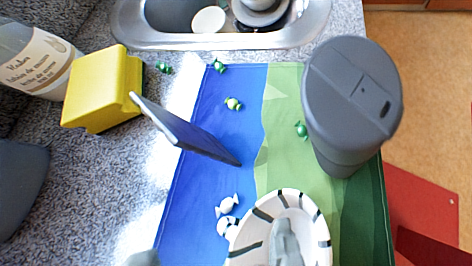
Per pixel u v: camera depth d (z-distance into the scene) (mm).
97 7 352
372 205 236
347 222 228
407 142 1146
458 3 1447
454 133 1181
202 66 309
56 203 225
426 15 1593
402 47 1443
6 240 209
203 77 300
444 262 556
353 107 112
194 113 275
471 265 461
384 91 115
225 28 416
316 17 360
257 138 264
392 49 1431
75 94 234
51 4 296
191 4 486
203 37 330
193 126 219
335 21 361
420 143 1146
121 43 317
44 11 288
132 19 340
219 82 298
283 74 308
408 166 1089
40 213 220
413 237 771
